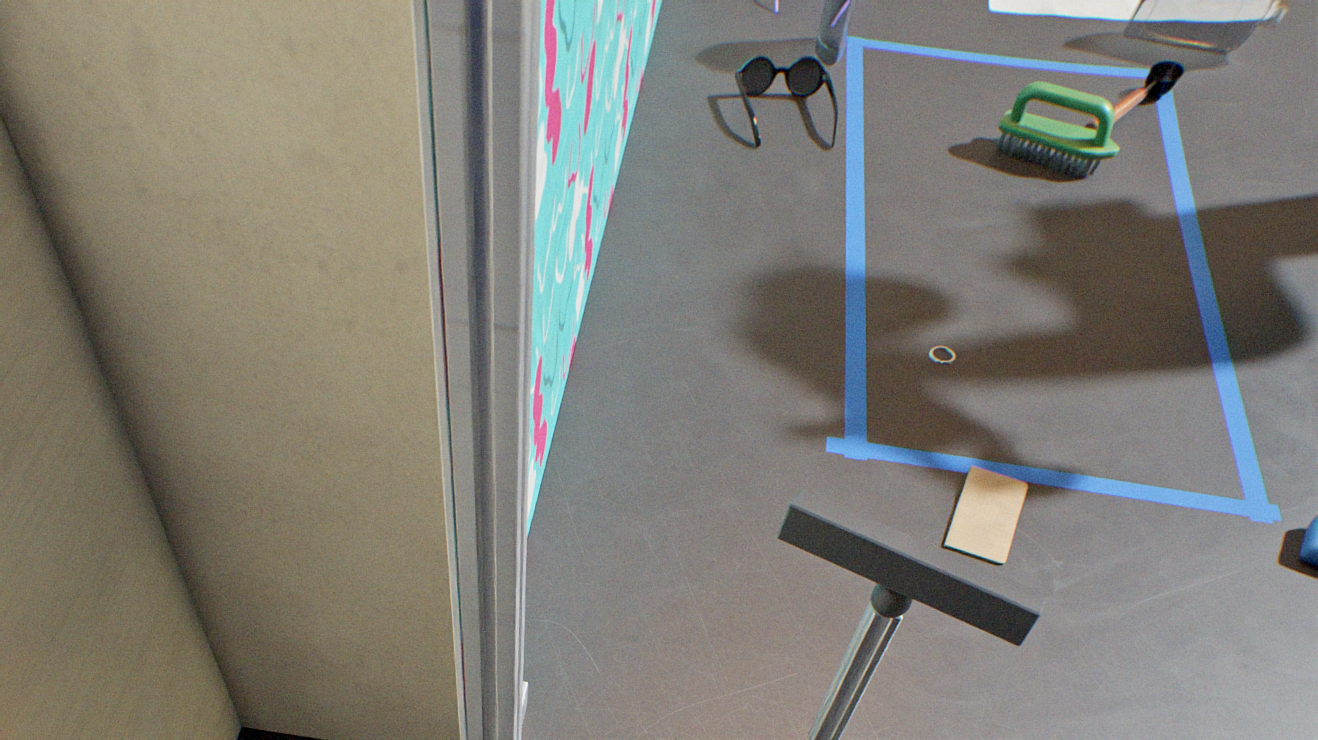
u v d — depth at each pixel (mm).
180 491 1400
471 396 583
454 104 454
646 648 1014
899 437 1192
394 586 1498
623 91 1317
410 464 1296
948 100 1593
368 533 1413
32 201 1064
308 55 914
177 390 1254
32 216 1068
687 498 1123
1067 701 1008
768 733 969
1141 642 1052
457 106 454
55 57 952
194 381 1239
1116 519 1142
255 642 1667
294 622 1607
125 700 1435
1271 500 1172
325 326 1146
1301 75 1647
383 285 1093
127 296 1152
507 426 596
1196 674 1035
